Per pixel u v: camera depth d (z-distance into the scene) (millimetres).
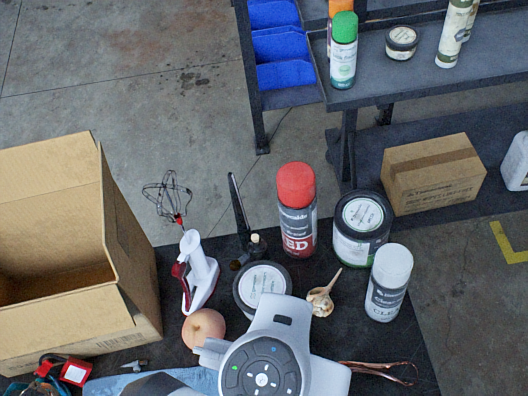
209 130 2536
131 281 816
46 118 2665
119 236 802
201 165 2413
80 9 3188
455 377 1792
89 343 896
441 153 1869
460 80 1313
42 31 3088
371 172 2066
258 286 926
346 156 1919
